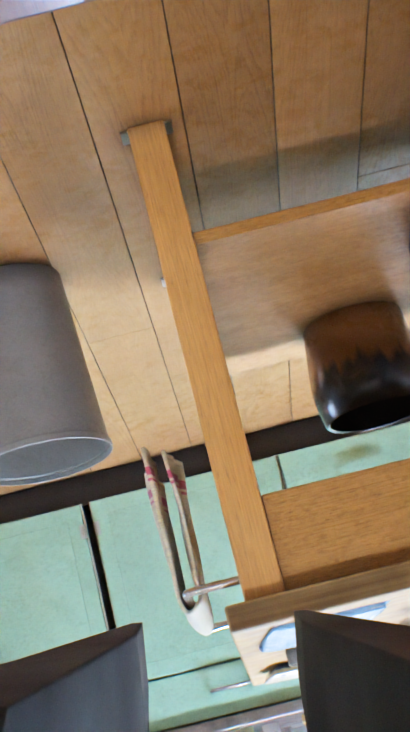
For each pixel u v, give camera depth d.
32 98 2.182
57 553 4.126
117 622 4.048
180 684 3.978
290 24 2.153
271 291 2.538
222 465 2.142
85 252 2.758
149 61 2.159
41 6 0.671
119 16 2.028
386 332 2.671
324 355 2.689
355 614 2.082
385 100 2.454
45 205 2.531
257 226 2.268
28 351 2.651
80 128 2.302
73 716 0.147
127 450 4.112
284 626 2.062
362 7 2.155
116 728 0.167
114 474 4.237
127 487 4.221
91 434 2.626
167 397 3.733
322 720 0.176
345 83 2.364
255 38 2.168
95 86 2.191
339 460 4.131
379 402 2.835
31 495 4.242
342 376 2.651
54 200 2.520
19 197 2.489
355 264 2.508
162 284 2.989
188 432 4.083
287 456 4.150
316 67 2.293
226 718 3.917
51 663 0.154
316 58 2.266
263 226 2.267
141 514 4.137
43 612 4.077
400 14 2.200
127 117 2.303
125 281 2.938
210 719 3.951
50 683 0.138
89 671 0.155
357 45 2.257
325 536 2.104
